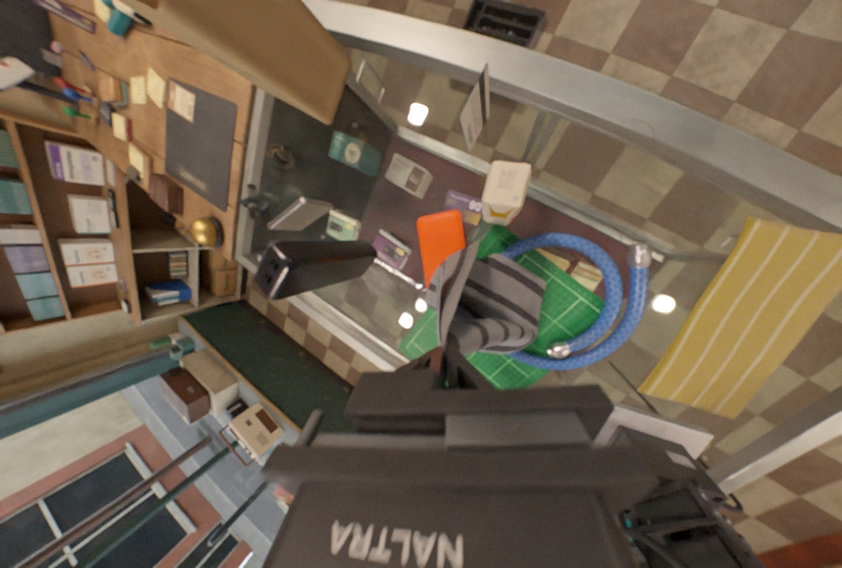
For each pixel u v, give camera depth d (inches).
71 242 40.86
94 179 39.49
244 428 49.20
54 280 39.85
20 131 30.97
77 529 83.91
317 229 27.89
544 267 10.43
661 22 29.04
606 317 9.41
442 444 2.21
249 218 18.16
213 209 18.71
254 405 53.98
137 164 21.09
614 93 8.83
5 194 30.89
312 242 9.01
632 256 8.61
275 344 72.05
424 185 20.12
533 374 11.86
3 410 38.64
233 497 161.61
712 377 8.92
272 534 150.55
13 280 37.03
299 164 20.86
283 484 2.08
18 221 34.71
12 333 39.81
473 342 5.77
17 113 29.95
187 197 19.87
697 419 39.66
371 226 34.51
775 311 7.65
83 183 39.88
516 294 11.08
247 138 15.67
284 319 76.81
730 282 7.99
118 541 35.55
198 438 154.07
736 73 27.50
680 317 37.28
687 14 27.75
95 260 45.26
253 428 50.41
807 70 24.83
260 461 118.42
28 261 35.95
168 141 18.97
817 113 25.41
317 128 20.44
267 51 8.08
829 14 23.19
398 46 10.64
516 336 8.41
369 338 17.09
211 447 146.83
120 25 17.18
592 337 9.70
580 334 10.23
